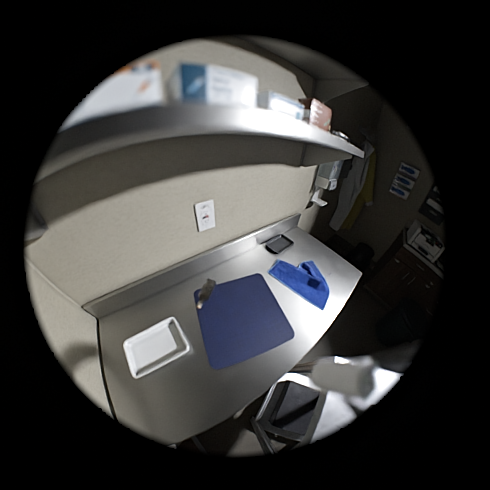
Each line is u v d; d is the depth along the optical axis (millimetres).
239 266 666
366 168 984
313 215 1087
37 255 196
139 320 442
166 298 525
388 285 1129
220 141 367
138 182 310
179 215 443
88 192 240
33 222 153
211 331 440
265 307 511
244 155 441
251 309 506
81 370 210
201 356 376
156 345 382
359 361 93
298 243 798
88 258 317
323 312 484
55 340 181
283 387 725
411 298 885
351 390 74
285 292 561
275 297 545
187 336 422
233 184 492
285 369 344
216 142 363
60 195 193
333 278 607
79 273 314
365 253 1482
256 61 234
